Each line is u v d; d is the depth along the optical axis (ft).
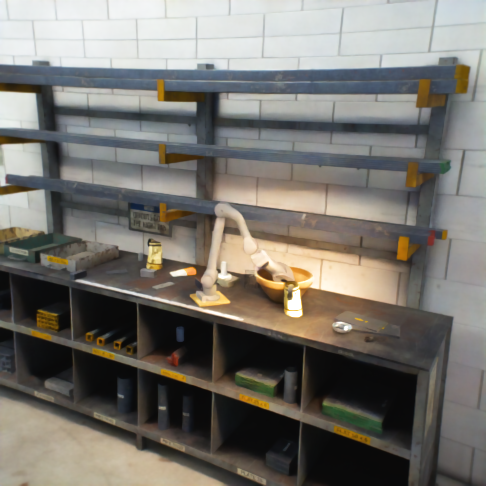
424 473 8.114
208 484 8.914
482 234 8.259
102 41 10.883
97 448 9.741
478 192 8.158
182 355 9.128
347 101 8.789
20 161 12.768
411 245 7.515
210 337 9.950
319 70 7.687
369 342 7.386
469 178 8.174
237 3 9.350
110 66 10.923
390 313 8.414
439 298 8.760
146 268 9.823
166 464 9.349
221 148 8.716
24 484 8.926
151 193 10.270
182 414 9.427
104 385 10.856
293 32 8.979
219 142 10.085
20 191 11.460
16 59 12.096
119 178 11.455
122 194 10.011
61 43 11.398
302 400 7.806
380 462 8.871
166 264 10.523
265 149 8.738
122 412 9.943
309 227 8.310
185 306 8.425
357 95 8.690
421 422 6.986
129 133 11.065
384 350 7.172
